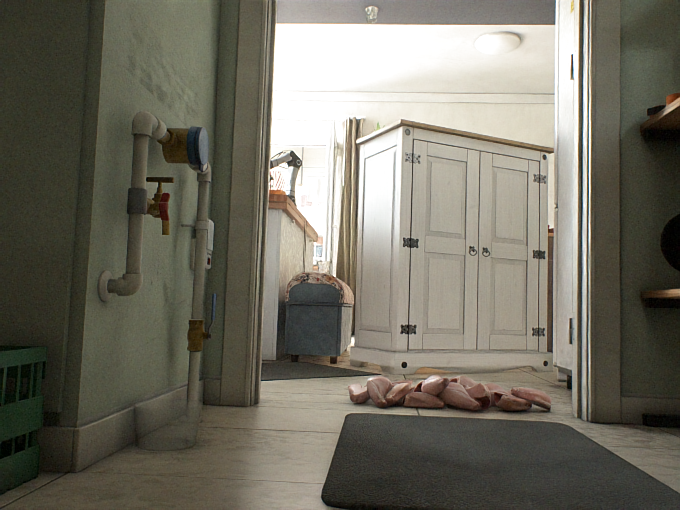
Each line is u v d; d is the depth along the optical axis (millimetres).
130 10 1161
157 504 846
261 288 1762
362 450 1179
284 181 7967
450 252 2847
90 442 1030
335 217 6689
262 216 1775
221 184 1749
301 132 6789
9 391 999
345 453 1150
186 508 834
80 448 996
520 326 3008
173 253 1438
